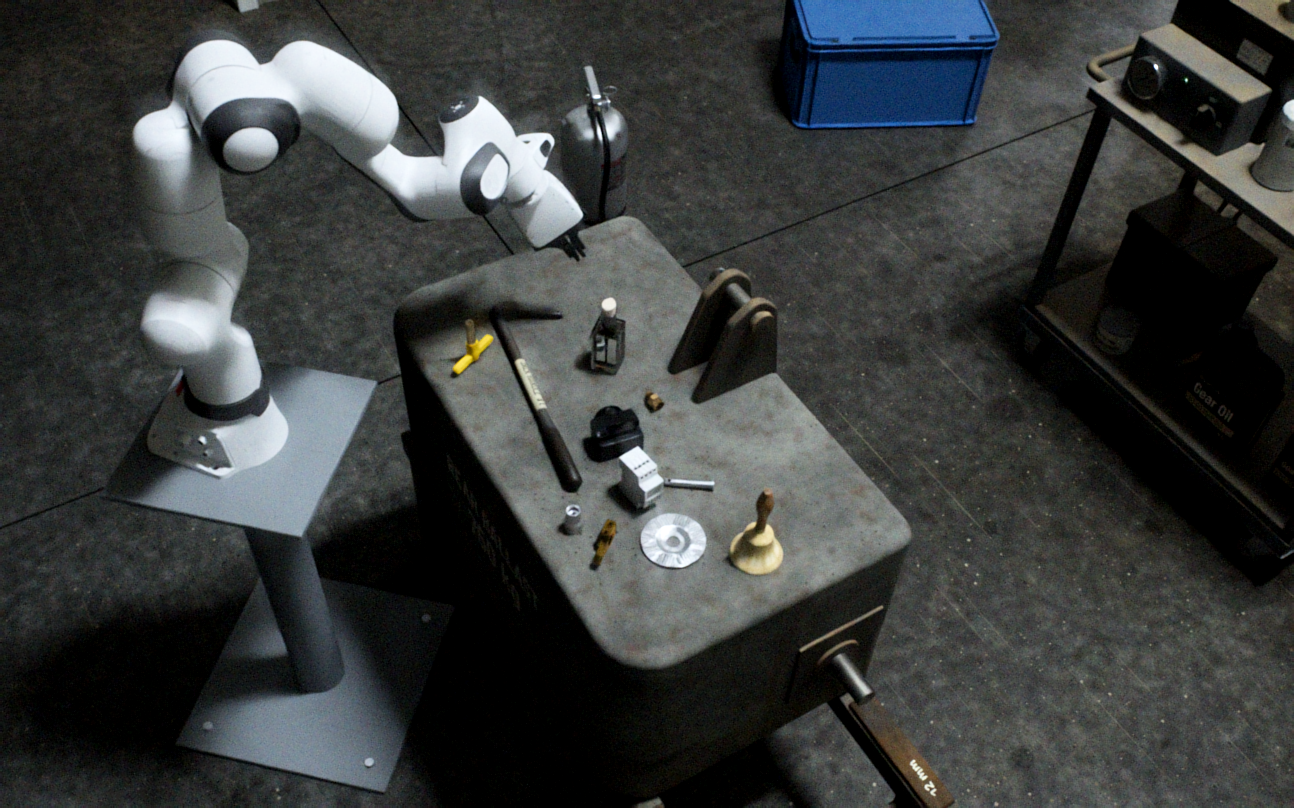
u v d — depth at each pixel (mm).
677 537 1952
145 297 3435
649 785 2106
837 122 4009
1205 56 2594
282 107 1585
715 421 2110
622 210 3545
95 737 2587
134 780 2528
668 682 1852
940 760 2598
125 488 2012
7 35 4245
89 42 4229
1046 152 3963
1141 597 2874
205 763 2555
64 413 3156
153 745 2578
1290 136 2435
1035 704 2688
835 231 3687
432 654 2718
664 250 2393
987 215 3753
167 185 1624
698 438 2085
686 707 1946
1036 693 2705
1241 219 3770
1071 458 3140
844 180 3845
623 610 1863
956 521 3003
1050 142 3998
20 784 2517
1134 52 2674
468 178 1860
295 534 1961
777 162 3895
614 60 4237
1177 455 2957
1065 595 2872
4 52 4179
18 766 2541
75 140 3880
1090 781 2576
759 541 1883
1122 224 3741
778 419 2117
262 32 4295
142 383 3229
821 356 3351
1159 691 2716
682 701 1921
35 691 2652
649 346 2222
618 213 3531
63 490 2999
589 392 2146
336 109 1647
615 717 1945
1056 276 3582
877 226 3707
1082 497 3060
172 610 2789
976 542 2964
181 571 2857
